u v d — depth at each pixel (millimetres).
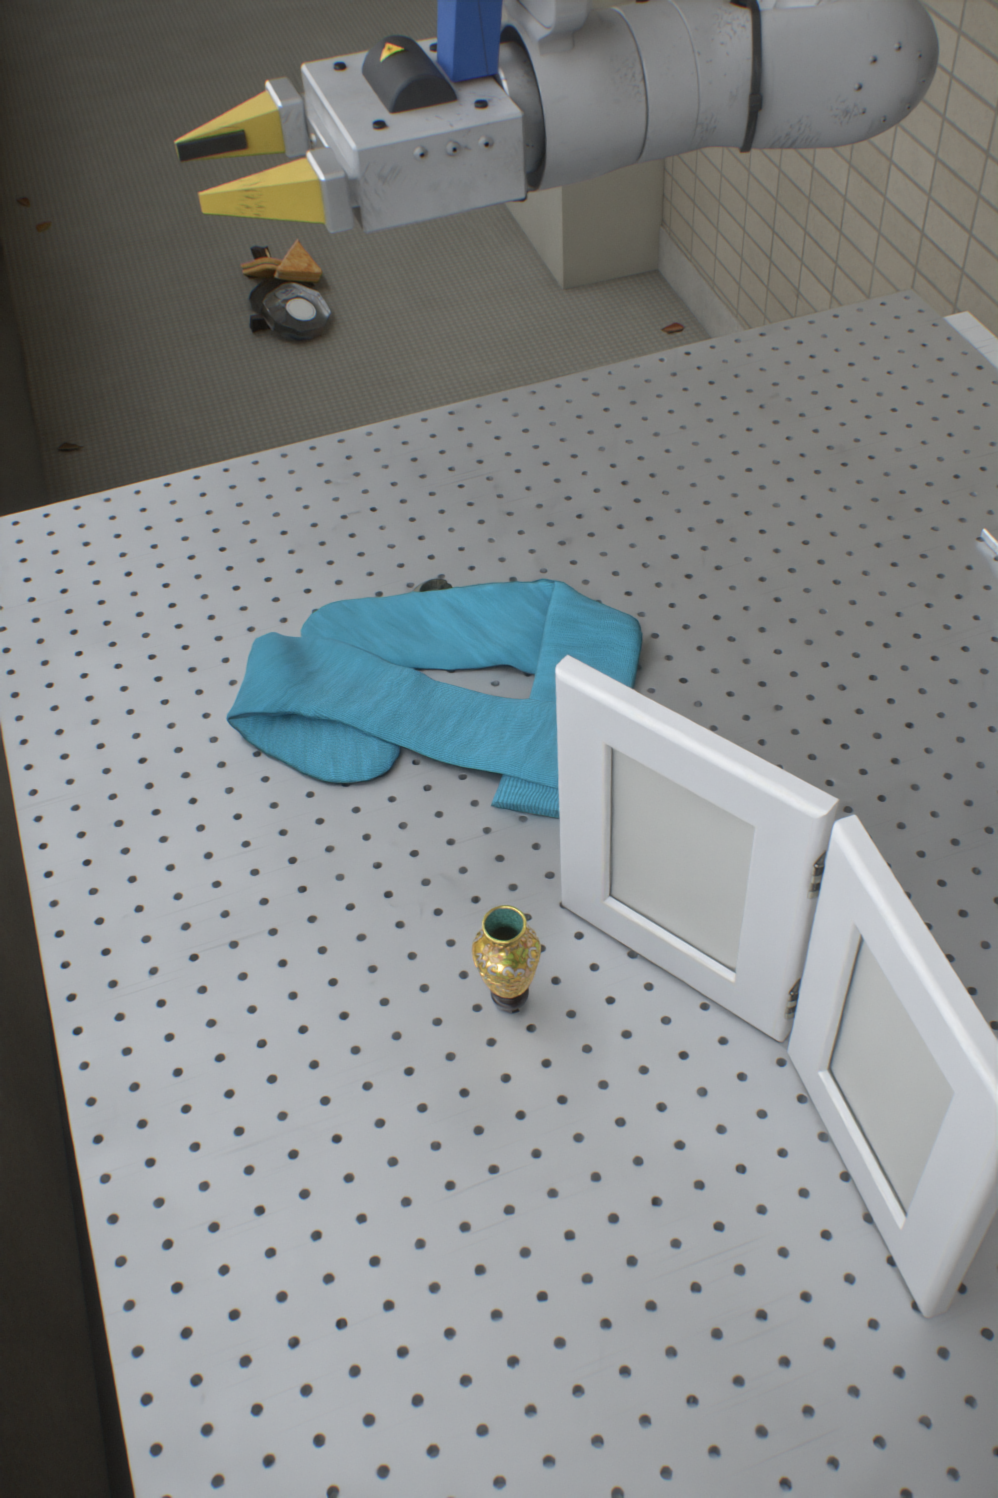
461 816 960
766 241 2277
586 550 1135
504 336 2610
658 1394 711
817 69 668
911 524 1142
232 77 3376
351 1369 728
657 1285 747
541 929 897
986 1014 846
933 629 1062
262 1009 866
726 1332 730
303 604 1104
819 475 1187
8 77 3419
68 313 2713
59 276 2804
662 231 2669
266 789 981
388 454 1226
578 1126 808
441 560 1133
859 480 1182
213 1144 808
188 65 3428
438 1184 788
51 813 974
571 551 1135
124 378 2563
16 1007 1531
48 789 988
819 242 2109
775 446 1215
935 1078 654
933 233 1815
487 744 987
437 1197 783
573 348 2577
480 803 967
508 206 2910
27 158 3139
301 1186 790
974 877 912
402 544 1147
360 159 615
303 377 2546
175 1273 760
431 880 925
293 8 3632
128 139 3183
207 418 2474
